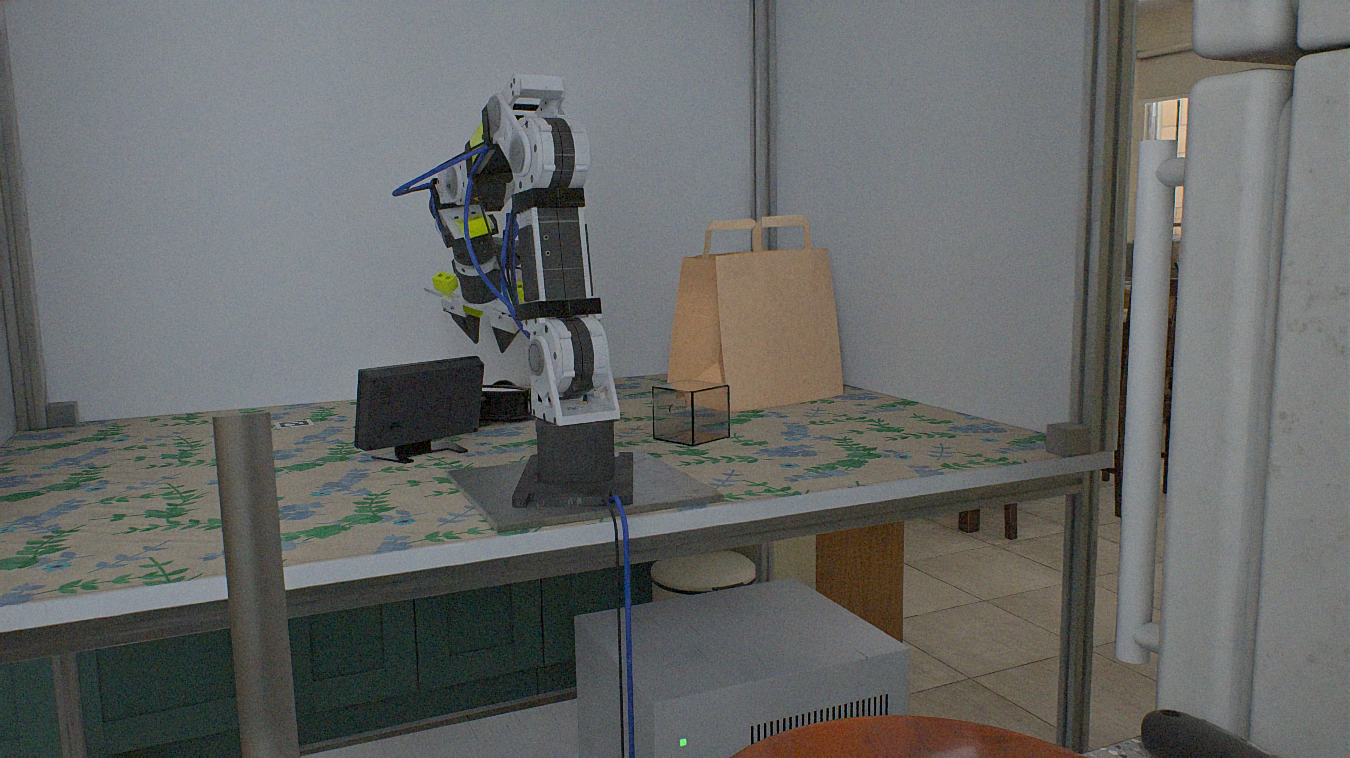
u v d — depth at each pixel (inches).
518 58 73.64
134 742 82.54
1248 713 22.65
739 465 50.43
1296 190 20.24
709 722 53.89
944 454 51.93
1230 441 22.05
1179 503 23.29
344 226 70.39
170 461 53.75
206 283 67.42
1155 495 26.05
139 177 65.09
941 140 62.56
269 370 69.66
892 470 48.84
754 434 57.69
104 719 81.68
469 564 39.66
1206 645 22.94
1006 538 146.73
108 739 81.71
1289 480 20.85
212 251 67.31
